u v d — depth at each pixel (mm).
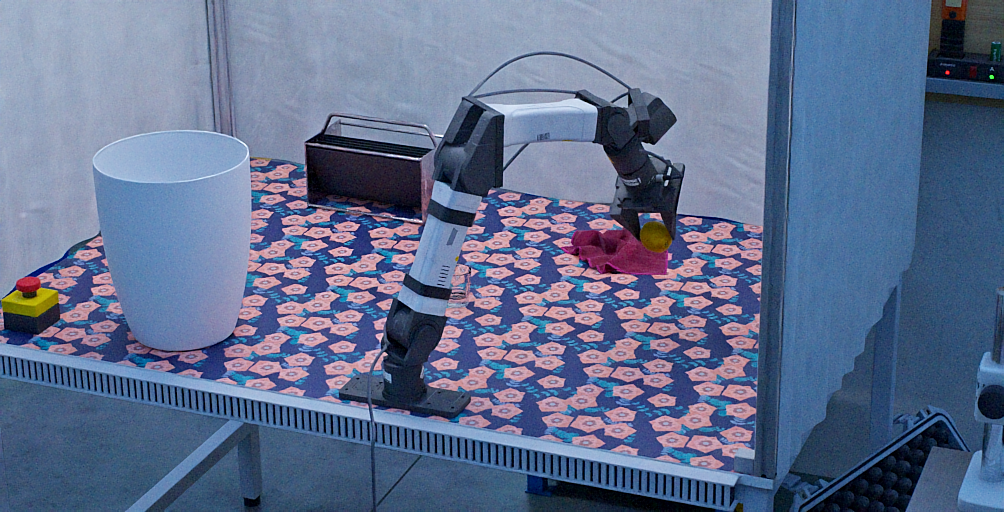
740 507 4390
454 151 3156
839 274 3179
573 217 3949
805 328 2999
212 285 3360
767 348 2933
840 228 3149
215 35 4173
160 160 3501
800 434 3061
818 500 3682
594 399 3240
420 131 4116
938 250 4040
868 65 3140
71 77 3759
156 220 3283
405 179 3923
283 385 3298
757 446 2987
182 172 3515
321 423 3229
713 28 3807
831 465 4291
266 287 3658
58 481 4658
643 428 3148
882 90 3316
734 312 3537
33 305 3465
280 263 3758
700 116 3876
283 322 3520
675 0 3813
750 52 3790
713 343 3424
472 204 3161
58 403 5018
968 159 3954
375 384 3273
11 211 3643
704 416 3182
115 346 3439
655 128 3312
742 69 3811
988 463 2786
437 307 3186
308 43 4134
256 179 4159
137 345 3442
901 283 3817
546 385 3287
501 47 3989
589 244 3786
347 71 4137
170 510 4532
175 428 4890
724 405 3215
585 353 3394
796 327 2981
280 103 4218
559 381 3299
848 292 3256
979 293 4041
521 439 3126
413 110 4102
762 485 3007
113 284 3422
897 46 3335
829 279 3078
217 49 4184
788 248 2863
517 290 3633
